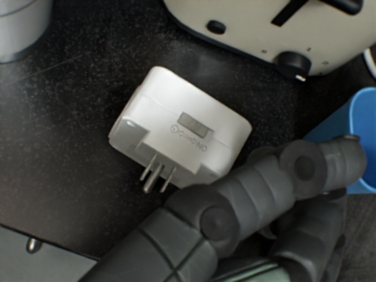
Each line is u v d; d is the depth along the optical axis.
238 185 0.184
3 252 1.140
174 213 0.177
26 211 0.356
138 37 0.390
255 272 0.173
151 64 0.389
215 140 0.296
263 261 0.178
